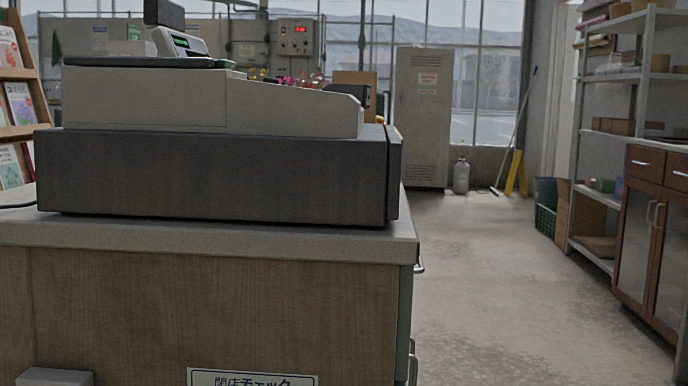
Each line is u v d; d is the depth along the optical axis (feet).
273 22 21.233
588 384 6.849
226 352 2.280
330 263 2.194
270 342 2.261
